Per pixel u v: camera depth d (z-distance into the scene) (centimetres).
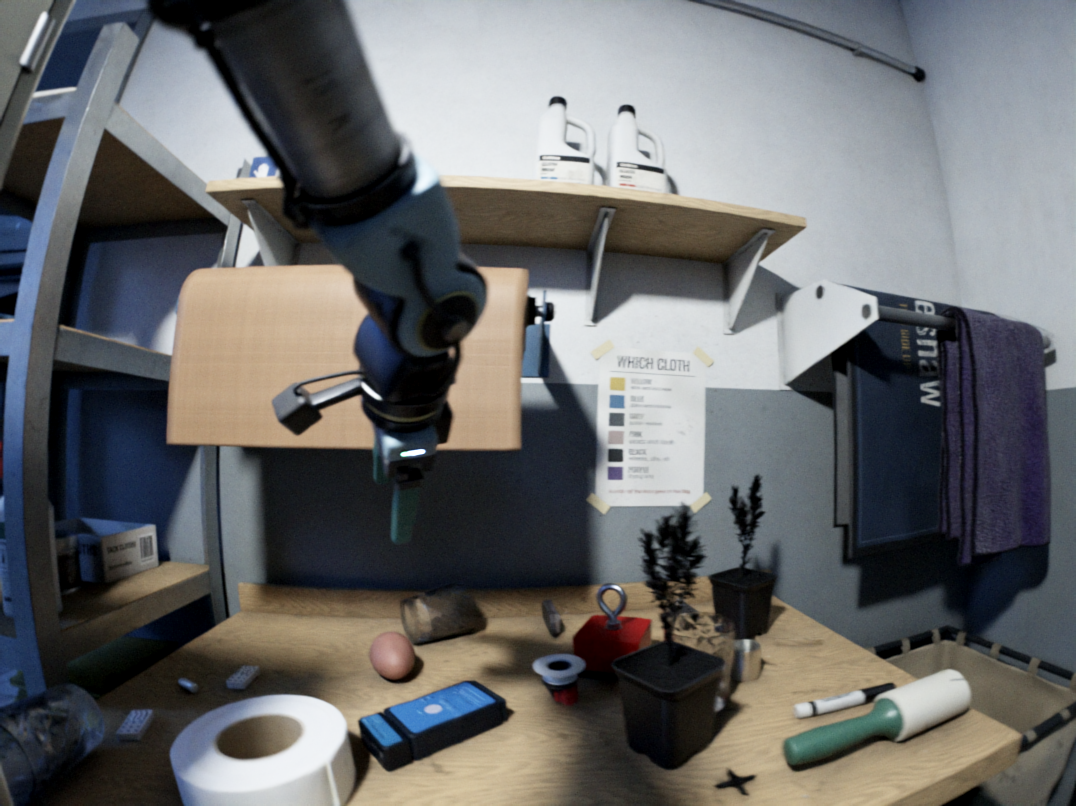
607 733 44.6
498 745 40.9
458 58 82.6
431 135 80.8
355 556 73.8
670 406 91.4
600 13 92.1
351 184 17.2
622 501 87.8
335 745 30.0
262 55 11.0
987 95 99.3
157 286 63.8
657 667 42.9
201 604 63.8
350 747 33.1
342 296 47.5
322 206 17.4
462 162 82.5
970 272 113.1
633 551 88.1
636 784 36.3
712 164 97.4
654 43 95.5
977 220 109.1
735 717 47.7
